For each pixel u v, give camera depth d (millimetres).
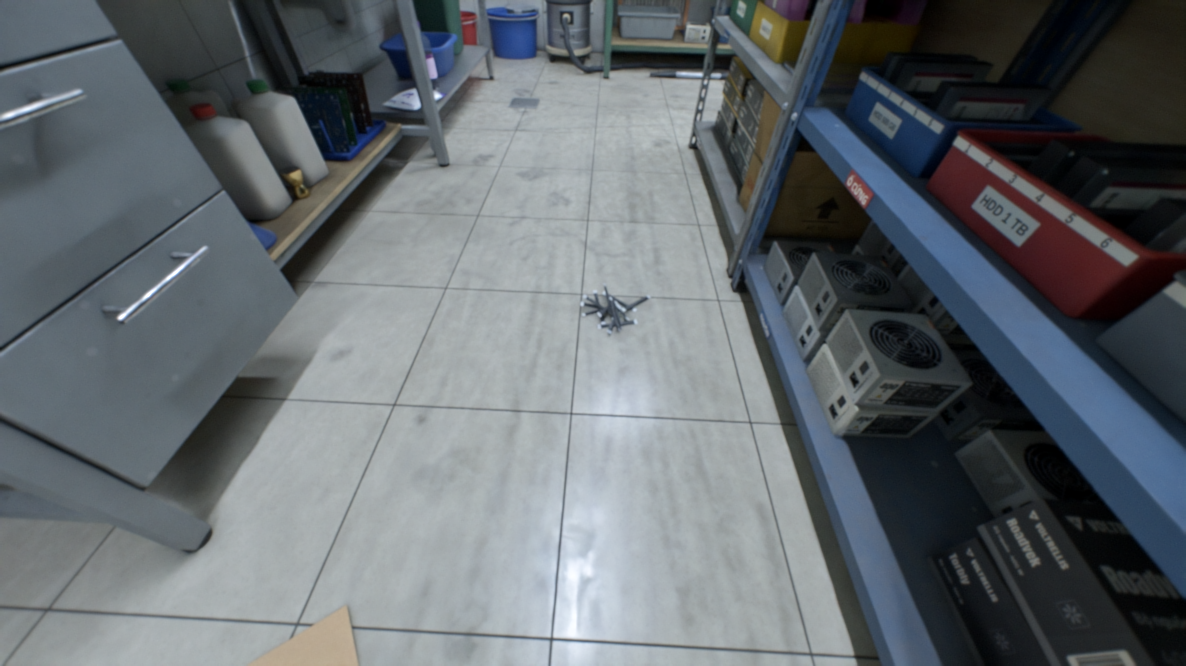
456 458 818
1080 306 404
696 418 894
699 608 651
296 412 883
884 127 696
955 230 527
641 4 2835
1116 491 309
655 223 1445
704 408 912
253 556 689
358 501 756
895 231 552
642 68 2823
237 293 729
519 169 1712
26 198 456
